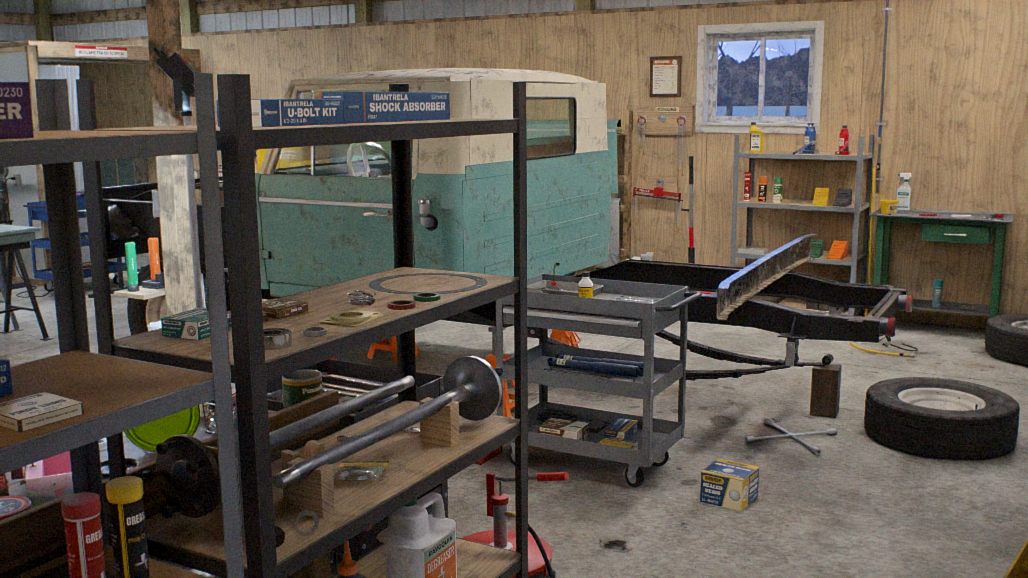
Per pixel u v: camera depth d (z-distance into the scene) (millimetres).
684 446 4955
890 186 7569
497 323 4556
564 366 4753
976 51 7123
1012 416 4728
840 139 7377
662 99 8338
